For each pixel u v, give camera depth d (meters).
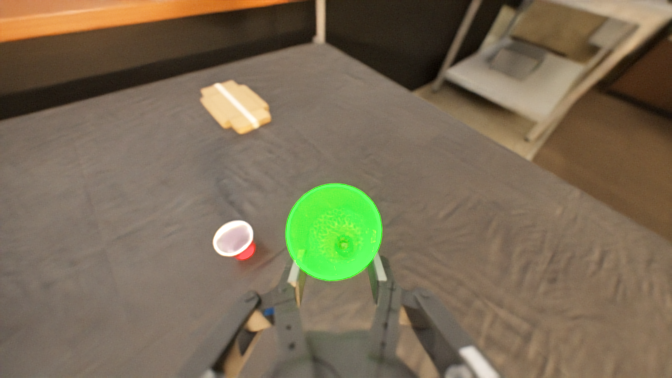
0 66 0.516
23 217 0.333
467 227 0.387
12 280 0.283
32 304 0.270
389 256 0.344
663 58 2.073
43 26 0.510
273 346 0.264
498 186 0.453
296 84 0.628
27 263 0.296
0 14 0.482
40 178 0.376
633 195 1.551
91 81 0.632
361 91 0.634
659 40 2.152
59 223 0.332
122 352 0.250
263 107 0.527
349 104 0.589
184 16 0.677
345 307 0.296
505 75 2.031
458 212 0.405
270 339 0.268
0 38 0.483
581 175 1.632
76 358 0.244
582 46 2.702
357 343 0.094
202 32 0.733
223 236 0.301
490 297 0.319
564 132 1.957
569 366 0.277
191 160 0.427
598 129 2.033
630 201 1.513
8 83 0.539
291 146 0.474
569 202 0.442
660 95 2.191
